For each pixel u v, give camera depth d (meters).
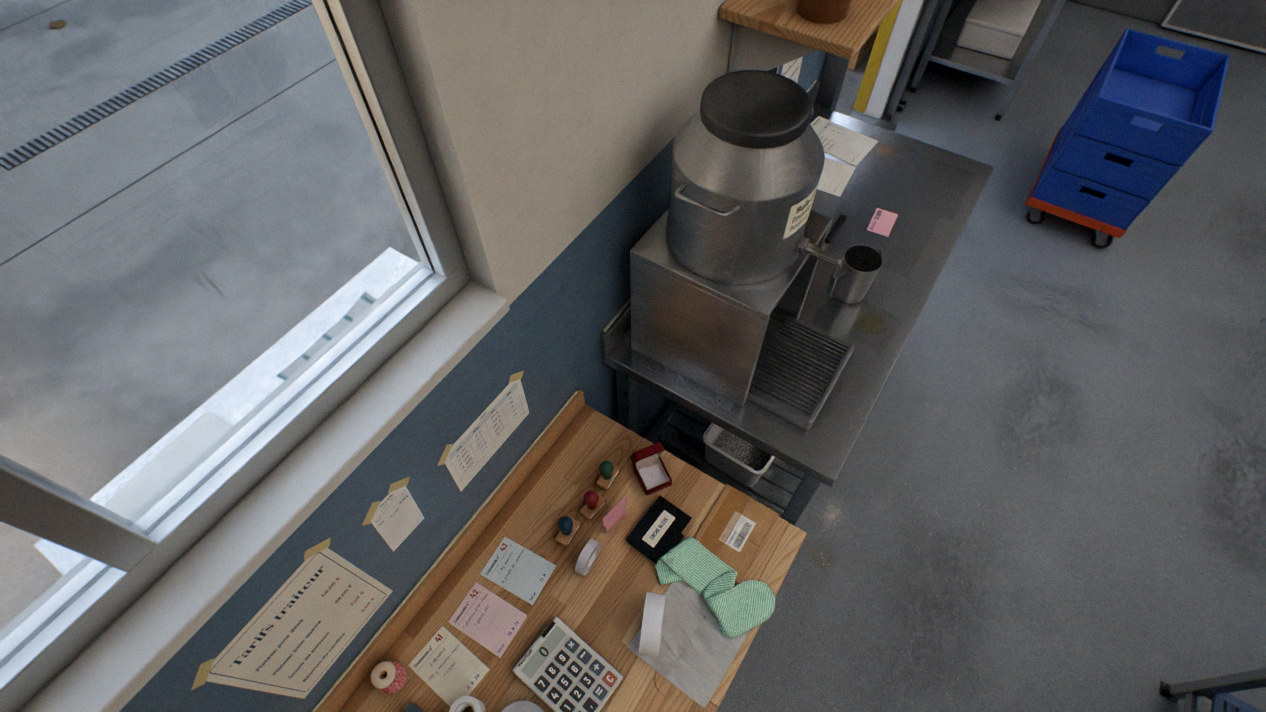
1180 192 3.069
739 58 1.325
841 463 1.326
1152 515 2.162
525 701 1.120
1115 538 2.118
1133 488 2.217
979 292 2.726
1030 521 2.154
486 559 1.300
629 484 1.389
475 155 0.796
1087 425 2.359
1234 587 2.026
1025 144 3.285
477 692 1.162
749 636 1.212
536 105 0.854
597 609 1.242
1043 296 2.710
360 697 1.159
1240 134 3.315
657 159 1.259
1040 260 2.827
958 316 2.653
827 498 2.207
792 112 0.969
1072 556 2.086
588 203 1.102
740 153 0.982
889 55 3.150
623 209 1.232
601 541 1.319
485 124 0.786
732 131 0.957
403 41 0.667
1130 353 2.540
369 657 1.150
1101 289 2.729
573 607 1.245
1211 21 3.738
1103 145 2.531
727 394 1.398
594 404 1.613
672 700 1.152
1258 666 1.896
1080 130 2.538
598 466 1.414
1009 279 2.766
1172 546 2.101
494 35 0.729
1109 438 2.327
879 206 1.764
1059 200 2.780
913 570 2.065
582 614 1.237
